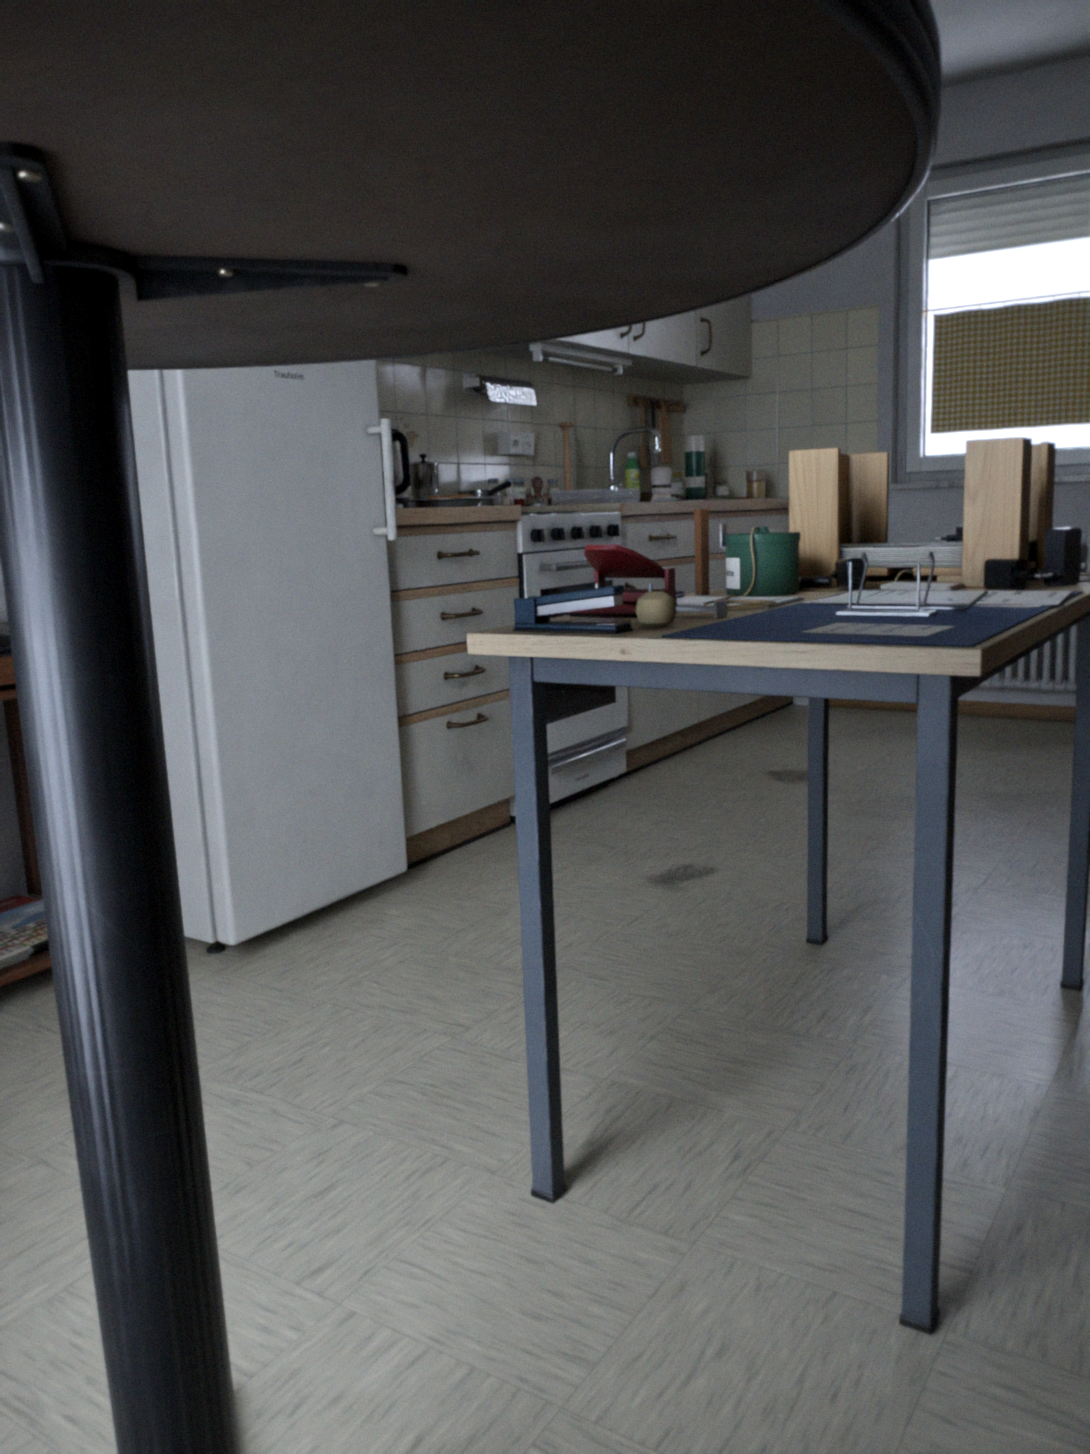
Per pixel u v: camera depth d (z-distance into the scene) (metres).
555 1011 1.431
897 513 4.659
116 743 0.625
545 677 1.326
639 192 0.526
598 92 0.398
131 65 0.357
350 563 2.474
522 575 3.094
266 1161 1.579
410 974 2.214
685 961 2.226
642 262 0.676
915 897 1.125
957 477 4.572
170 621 2.197
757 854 2.892
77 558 0.601
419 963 2.267
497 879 2.774
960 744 4.091
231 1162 1.580
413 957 2.300
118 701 0.623
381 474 2.538
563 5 0.328
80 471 0.596
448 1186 1.504
